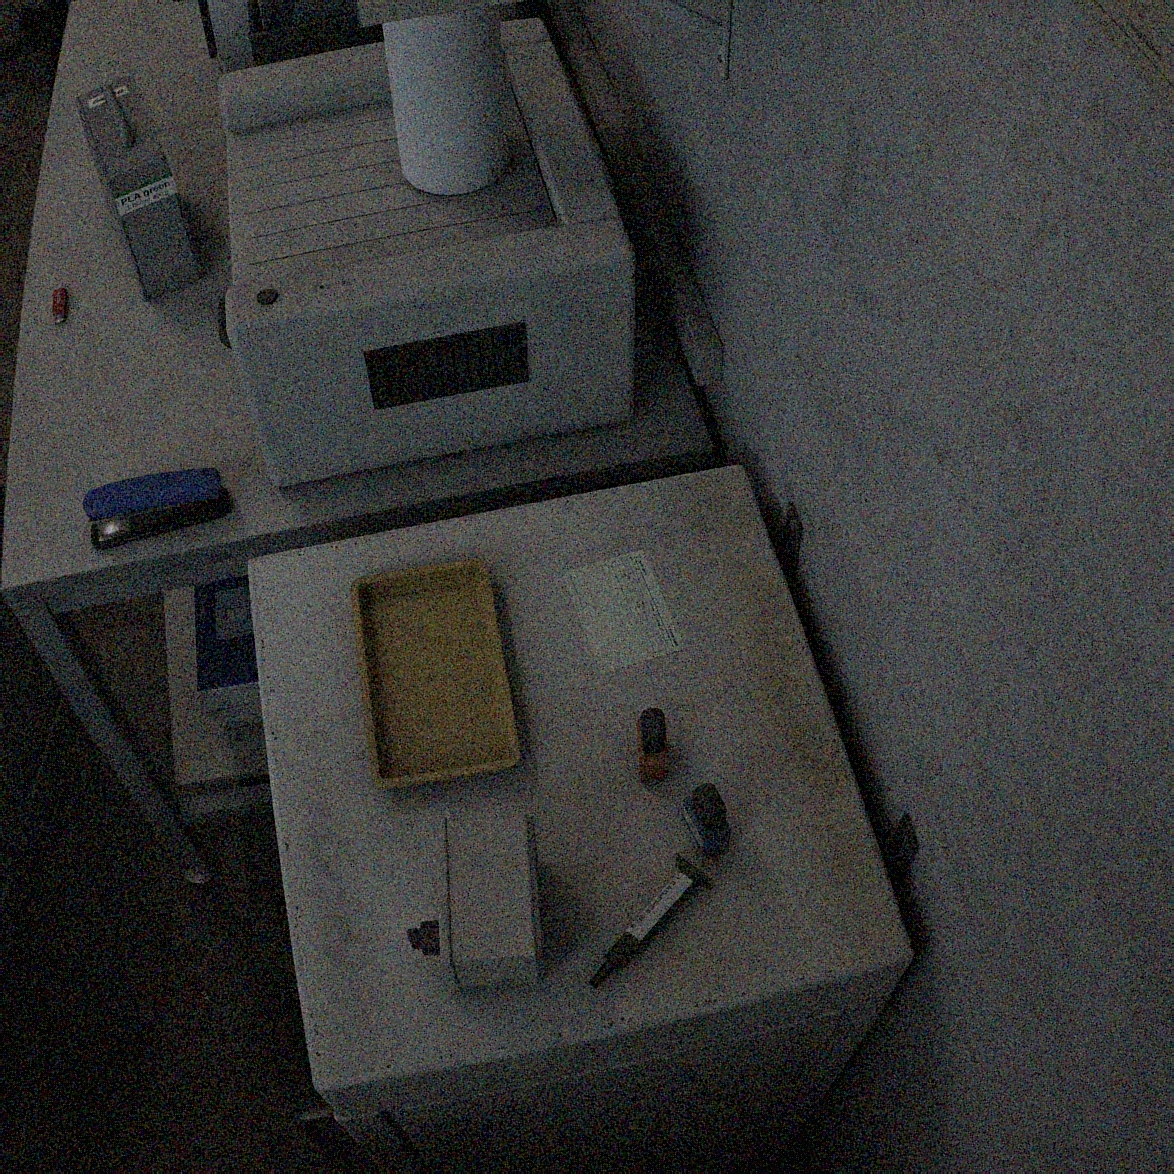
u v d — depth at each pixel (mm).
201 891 1890
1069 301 600
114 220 1525
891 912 981
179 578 1336
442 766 1061
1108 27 490
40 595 1304
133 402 1419
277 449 1283
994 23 597
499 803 1045
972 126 656
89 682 1446
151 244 1451
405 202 1299
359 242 1267
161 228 1441
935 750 913
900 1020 1096
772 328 1119
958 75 655
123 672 2104
